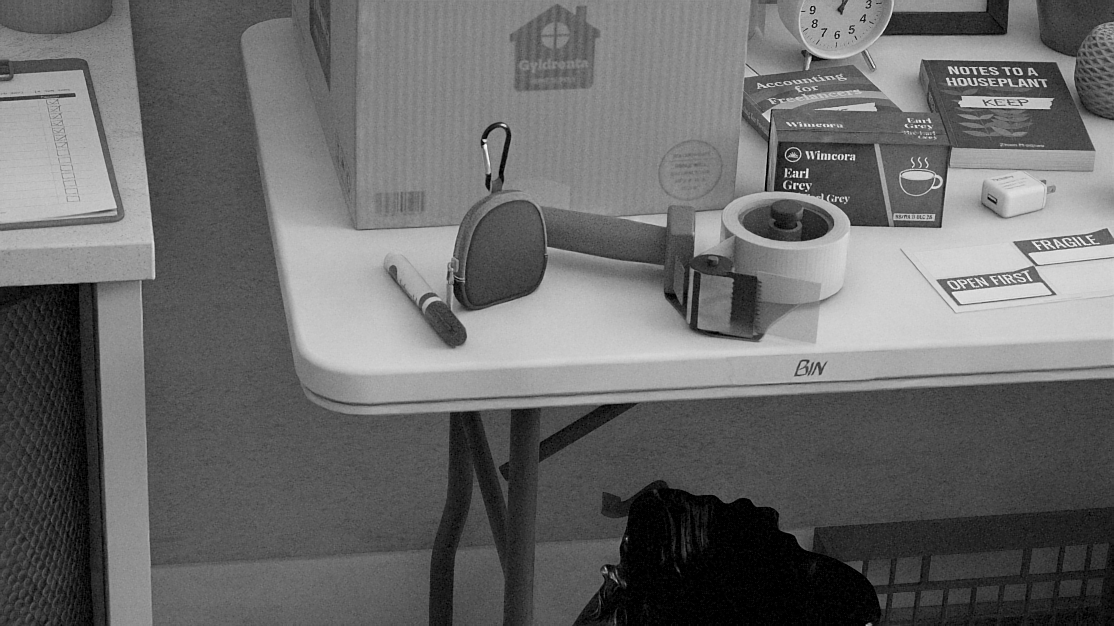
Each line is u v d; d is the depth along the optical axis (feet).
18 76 8.122
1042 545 9.727
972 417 10.176
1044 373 7.395
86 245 7.281
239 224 9.335
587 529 10.128
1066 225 7.889
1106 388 10.213
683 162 7.784
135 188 7.564
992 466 10.291
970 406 10.152
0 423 8.367
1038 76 8.613
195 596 9.932
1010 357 7.336
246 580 9.936
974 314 7.415
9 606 8.665
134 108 8.002
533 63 7.552
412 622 10.136
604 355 7.151
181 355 9.528
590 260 7.594
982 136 8.226
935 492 10.303
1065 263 7.680
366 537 9.990
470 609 10.151
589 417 8.518
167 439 9.671
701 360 7.185
